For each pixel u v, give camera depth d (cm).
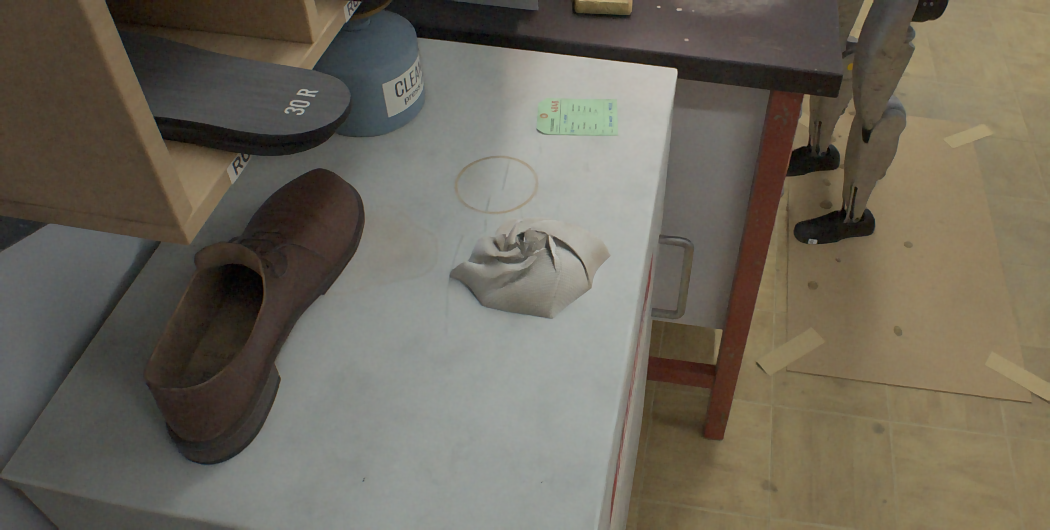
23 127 33.3
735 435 164.2
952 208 213.4
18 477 59.3
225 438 60.0
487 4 108.6
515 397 67.1
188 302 63.6
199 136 39.8
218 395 58.2
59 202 36.4
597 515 60.3
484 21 106.0
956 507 154.9
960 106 245.8
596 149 89.4
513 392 67.4
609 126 92.1
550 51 105.0
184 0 45.9
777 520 151.8
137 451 61.6
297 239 70.5
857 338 182.3
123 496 59.0
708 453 161.1
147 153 33.4
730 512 152.6
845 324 184.9
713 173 121.9
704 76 104.4
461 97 94.6
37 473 59.7
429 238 79.0
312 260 71.1
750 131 115.7
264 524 58.3
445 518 59.5
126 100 31.6
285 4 45.2
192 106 40.1
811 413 168.6
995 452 163.6
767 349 179.6
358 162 86.1
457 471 62.2
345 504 59.8
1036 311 190.4
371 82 84.5
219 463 61.4
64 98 31.8
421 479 61.6
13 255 62.3
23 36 29.9
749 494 155.3
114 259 74.5
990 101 248.4
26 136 33.7
